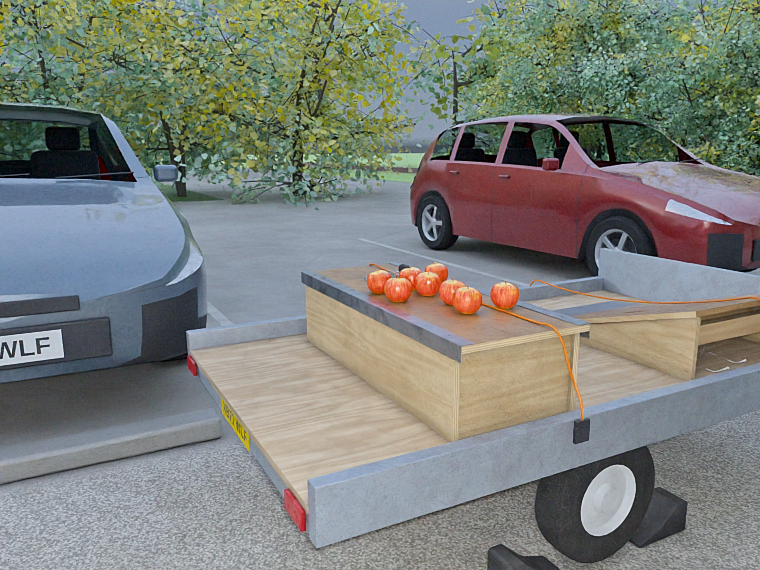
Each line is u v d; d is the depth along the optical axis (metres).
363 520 1.268
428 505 1.340
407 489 1.306
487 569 1.711
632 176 5.067
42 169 4.670
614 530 1.788
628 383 1.888
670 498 1.934
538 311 1.722
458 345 1.437
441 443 1.511
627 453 1.741
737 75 14.133
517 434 1.424
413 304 1.816
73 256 2.561
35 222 2.812
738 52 14.174
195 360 2.139
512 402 1.589
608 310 2.589
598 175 5.134
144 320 2.578
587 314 2.498
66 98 12.774
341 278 2.179
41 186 3.408
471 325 1.601
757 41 13.945
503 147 6.160
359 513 1.260
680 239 4.514
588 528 1.765
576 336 1.637
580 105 18.043
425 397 1.600
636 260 2.930
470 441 1.389
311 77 13.555
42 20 12.398
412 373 1.647
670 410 1.667
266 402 1.758
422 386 1.608
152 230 2.934
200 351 2.200
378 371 1.823
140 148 14.195
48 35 12.417
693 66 14.793
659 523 1.896
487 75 30.825
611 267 3.065
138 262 2.640
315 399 1.778
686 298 2.719
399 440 1.527
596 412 1.538
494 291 1.752
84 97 12.006
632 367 2.025
